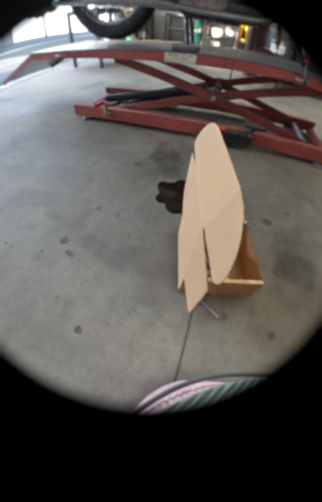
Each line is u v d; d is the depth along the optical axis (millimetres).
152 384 388
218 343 452
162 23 4627
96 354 433
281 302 517
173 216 752
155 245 660
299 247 650
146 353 438
